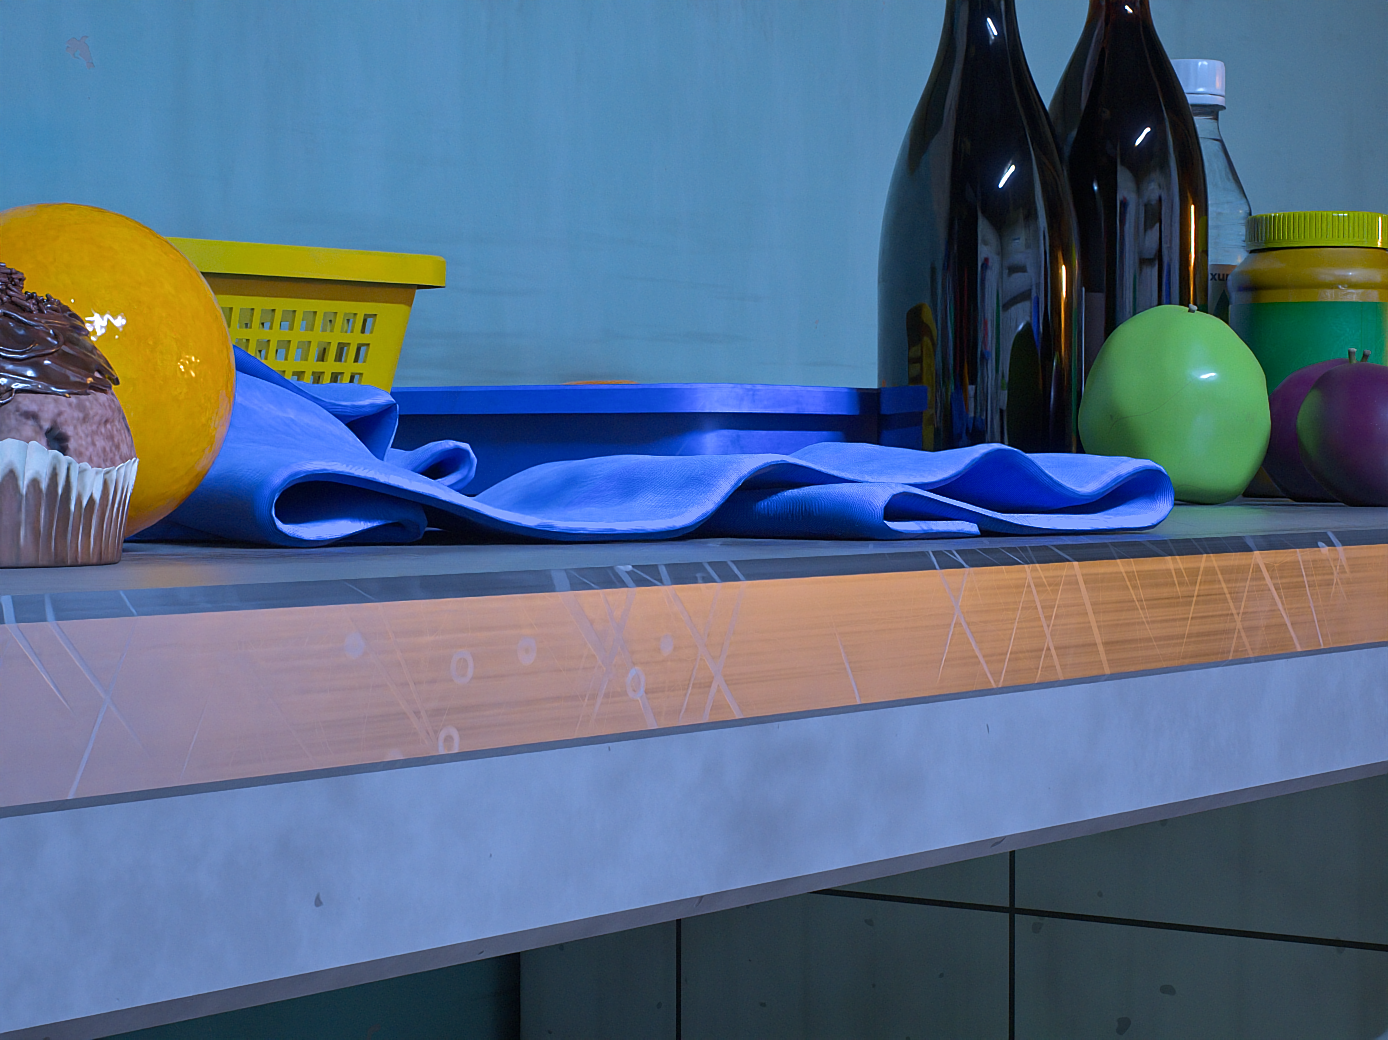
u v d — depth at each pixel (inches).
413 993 64.73
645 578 23.14
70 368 22.72
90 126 57.06
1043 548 28.12
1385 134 104.18
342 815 20.51
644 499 29.81
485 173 66.21
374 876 20.78
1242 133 95.47
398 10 63.88
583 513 30.23
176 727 19.16
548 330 68.03
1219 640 30.73
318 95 61.98
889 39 79.08
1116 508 32.68
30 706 18.20
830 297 77.06
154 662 19.00
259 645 19.74
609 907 22.88
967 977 59.57
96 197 57.20
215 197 59.69
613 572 22.91
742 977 62.70
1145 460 32.34
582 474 31.24
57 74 56.39
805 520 29.72
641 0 70.58
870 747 25.73
